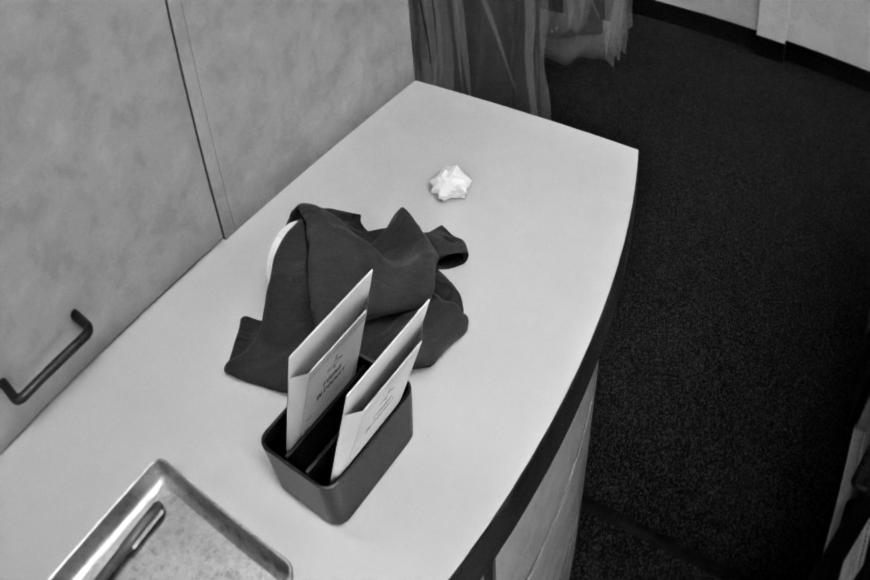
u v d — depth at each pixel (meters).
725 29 3.199
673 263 2.144
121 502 0.535
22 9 0.494
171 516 0.543
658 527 1.536
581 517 1.581
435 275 0.696
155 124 0.661
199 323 0.705
